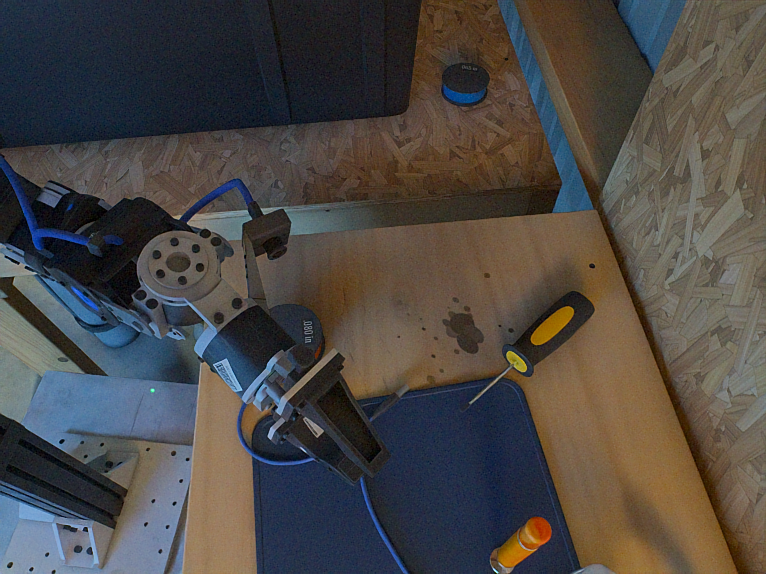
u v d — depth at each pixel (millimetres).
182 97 764
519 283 605
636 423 520
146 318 401
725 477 475
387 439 514
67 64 702
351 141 813
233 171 785
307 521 477
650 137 545
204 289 390
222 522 480
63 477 734
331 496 488
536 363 537
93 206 484
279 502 486
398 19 694
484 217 805
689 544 464
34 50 681
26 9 635
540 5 900
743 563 461
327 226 789
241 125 818
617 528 472
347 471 425
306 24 687
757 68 396
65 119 776
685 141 489
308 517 479
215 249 410
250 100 780
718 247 457
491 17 971
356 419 368
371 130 824
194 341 1593
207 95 765
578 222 648
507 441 511
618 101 774
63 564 841
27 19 646
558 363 554
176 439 958
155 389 1008
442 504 482
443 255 627
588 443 511
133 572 840
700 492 486
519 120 830
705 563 457
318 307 593
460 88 831
